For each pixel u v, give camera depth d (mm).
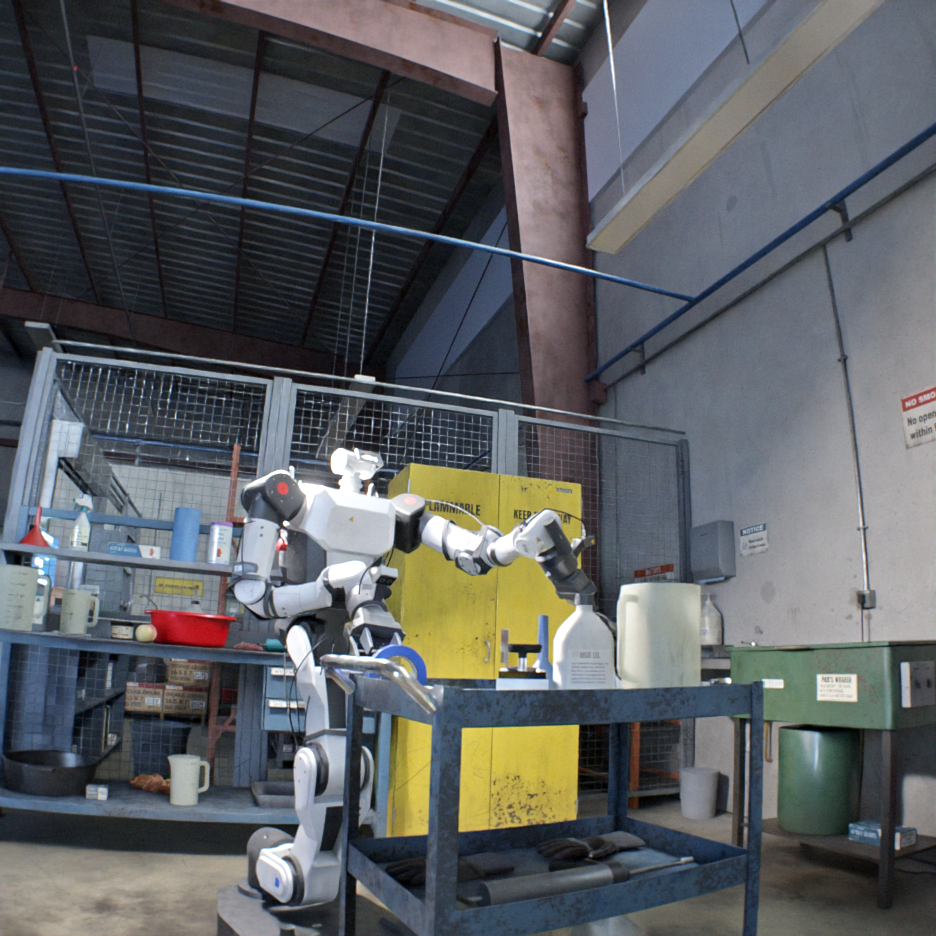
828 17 1865
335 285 12597
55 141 8933
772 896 2304
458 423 9825
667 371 4980
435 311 11598
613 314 5844
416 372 12413
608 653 1255
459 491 3395
